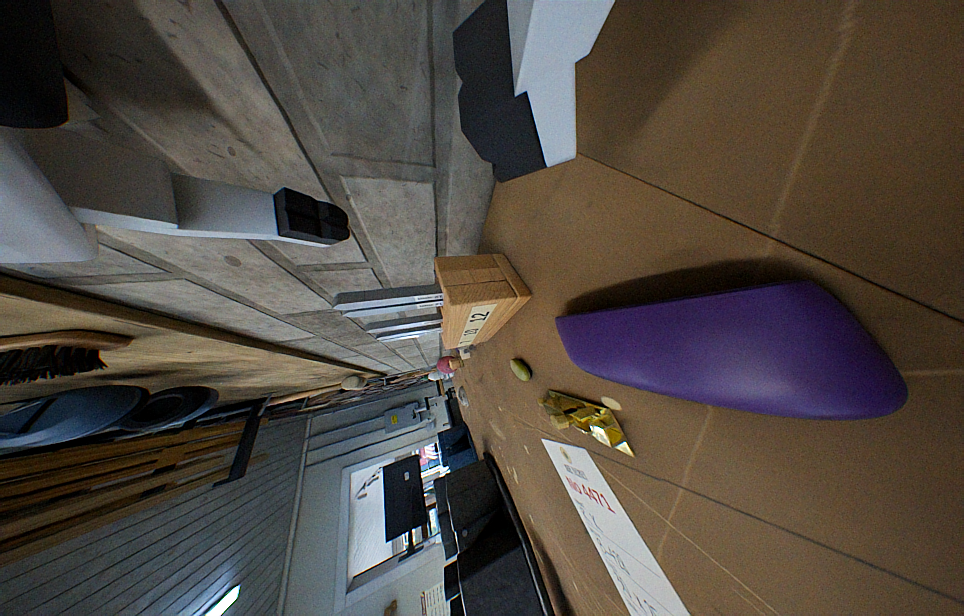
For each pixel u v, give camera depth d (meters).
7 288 0.125
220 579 1.327
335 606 1.689
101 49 0.068
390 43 0.081
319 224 0.064
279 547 1.770
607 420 0.089
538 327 0.132
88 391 0.233
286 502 1.943
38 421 0.207
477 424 0.521
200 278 0.167
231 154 0.100
